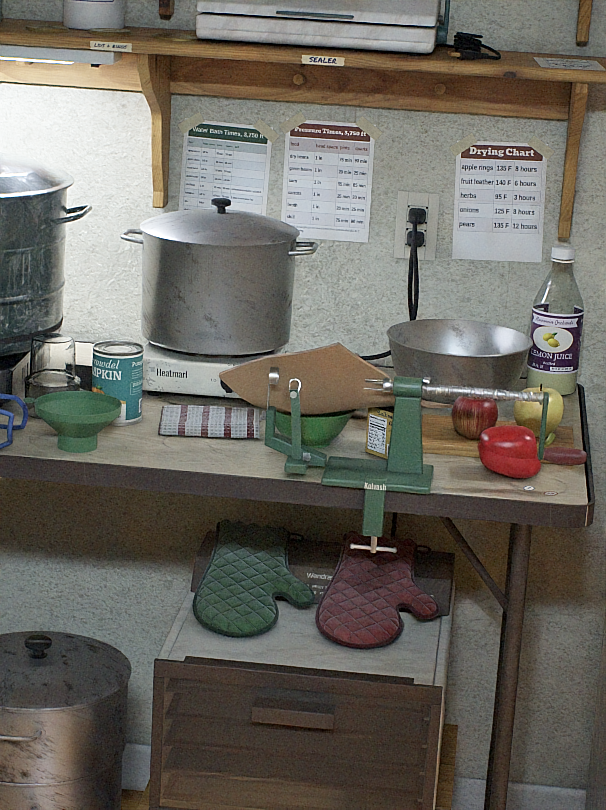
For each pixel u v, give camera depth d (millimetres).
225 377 2677
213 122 3194
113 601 3455
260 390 2691
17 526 3437
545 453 2617
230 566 3036
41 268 2869
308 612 3030
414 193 3183
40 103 3219
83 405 2760
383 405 2696
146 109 3201
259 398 2707
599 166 3140
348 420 2779
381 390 2622
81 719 2961
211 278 2909
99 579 3447
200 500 3382
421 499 2611
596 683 3390
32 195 2804
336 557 3138
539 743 3435
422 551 3119
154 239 2942
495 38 3103
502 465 2670
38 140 3237
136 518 3406
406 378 2615
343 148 3180
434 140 3159
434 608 2976
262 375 2664
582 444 2868
